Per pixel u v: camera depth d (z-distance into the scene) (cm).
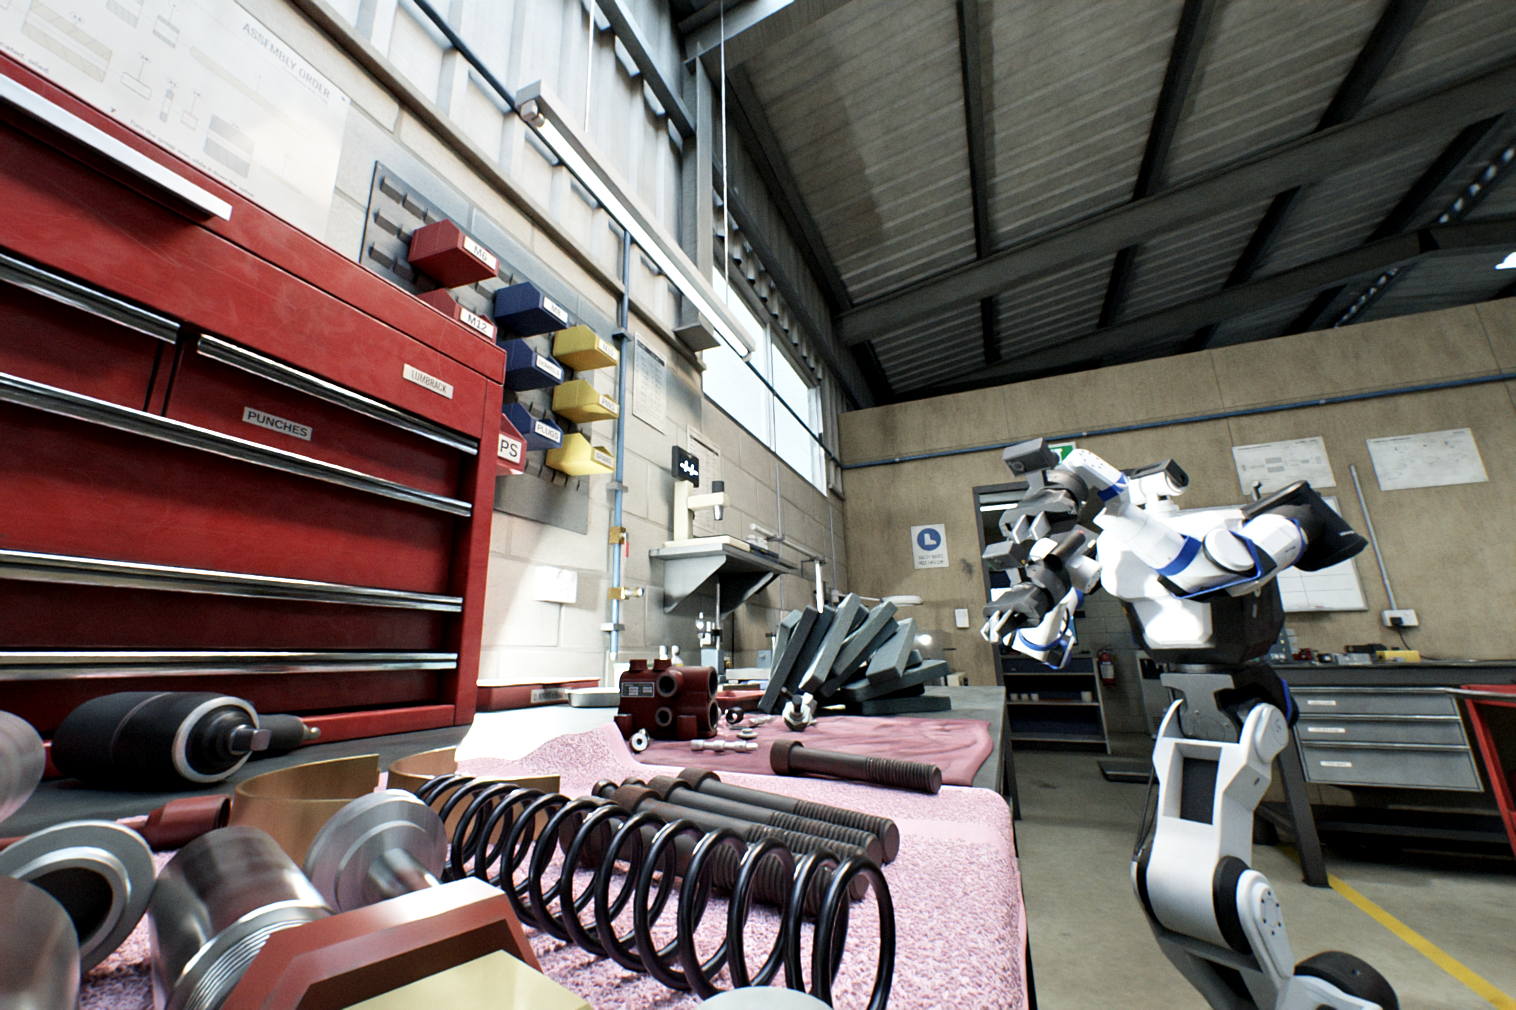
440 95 137.2
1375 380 348.7
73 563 44.0
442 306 115.8
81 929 14.8
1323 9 329.1
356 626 65.3
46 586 44.4
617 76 216.6
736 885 12.1
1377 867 280.6
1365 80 364.8
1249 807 114.4
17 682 42.6
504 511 139.0
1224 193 408.1
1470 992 178.3
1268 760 115.3
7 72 43.7
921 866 21.2
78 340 47.7
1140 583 131.0
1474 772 249.7
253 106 98.9
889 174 391.5
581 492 166.0
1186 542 104.3
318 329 62.3
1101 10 308.2
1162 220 420.0
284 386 61.5
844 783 34.7
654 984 13.8
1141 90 360.4
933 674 82.2
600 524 173.5
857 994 13.3
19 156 43.7
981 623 402.8
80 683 45.4
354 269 66.9
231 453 54.1
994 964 15.1
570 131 135.2
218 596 54.1
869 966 14.4
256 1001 6.2
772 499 314.2
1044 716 676.6
